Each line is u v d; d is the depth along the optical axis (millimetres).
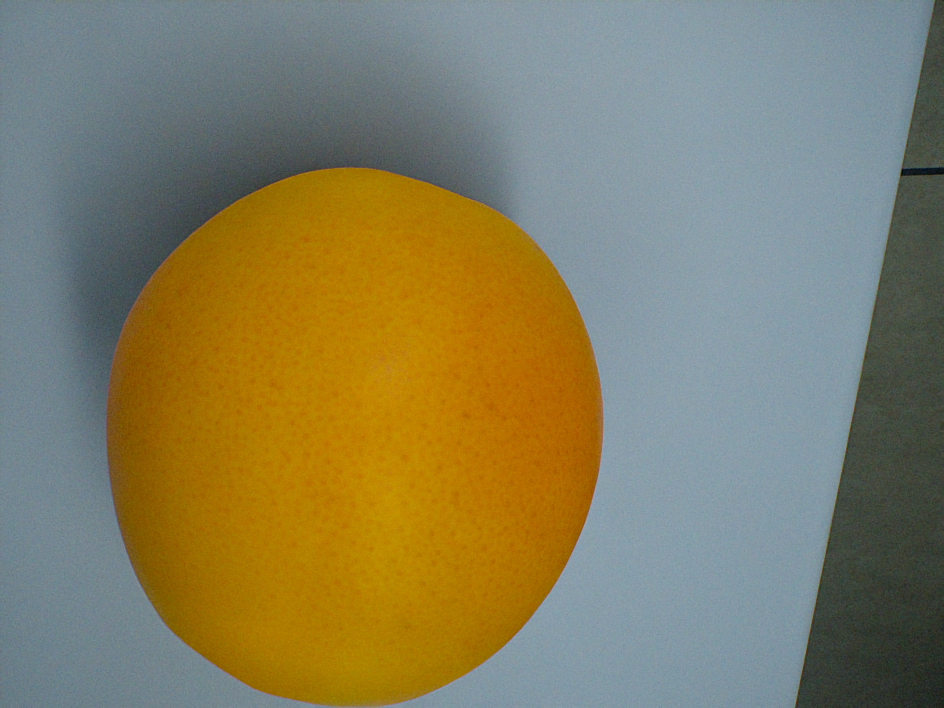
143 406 190
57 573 259
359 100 223
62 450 246
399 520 181
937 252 1345
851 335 257
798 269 249
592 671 288
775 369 258
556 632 282
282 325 183
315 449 179
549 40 223
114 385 199
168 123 221
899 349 1393
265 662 191
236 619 187
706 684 294
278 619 186
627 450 263
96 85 216
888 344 1388
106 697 274
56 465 248
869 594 1544
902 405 1426
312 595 183
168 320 192
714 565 279
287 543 181
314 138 225
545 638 282
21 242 227
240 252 191
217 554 185
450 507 182
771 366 258
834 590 1534
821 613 1548
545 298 196
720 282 248
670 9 223
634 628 284
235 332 184
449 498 182
